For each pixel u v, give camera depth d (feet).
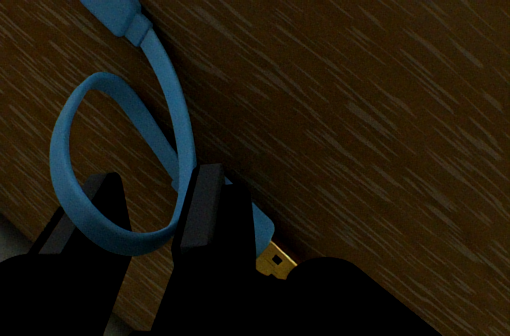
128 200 0.527
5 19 0.495
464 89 0.384
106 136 0.506
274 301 0.250
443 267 0.444
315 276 0.230
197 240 0.284
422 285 0.457
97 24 0.464
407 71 0.394
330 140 0.435
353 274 0.236
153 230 0.530
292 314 0.229
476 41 0.368
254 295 0.256
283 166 0.458
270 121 0.446
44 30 0.485
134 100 0.464
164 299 0.232
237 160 0.470
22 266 0.256
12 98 0.530
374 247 0.459
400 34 0.385
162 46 0.431
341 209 0.455
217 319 0.217
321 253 0.478
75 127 0.515
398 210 0.439
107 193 0.362
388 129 0.416
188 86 0.458
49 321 0.261
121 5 0.427
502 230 0.414
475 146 0.397
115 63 0.473
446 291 0.452
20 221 0.596
